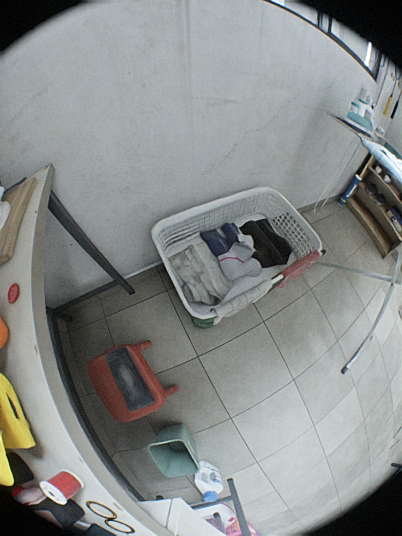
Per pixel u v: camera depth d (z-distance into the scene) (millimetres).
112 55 147
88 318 950
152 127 365
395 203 839
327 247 1112
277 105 389
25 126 181
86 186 424
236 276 675
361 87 234
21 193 225
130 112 302
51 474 57
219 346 881
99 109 258
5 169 223
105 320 947
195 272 719
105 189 468
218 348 876
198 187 637
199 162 535
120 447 616
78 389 711
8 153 199
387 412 463
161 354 870
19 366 119
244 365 831
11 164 227
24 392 106
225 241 777
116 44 123
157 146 424
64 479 51
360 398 619
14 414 68
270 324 915
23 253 181
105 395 526
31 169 279
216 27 123
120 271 882
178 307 975
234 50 195
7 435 52
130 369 543
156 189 563
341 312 905
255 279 705
